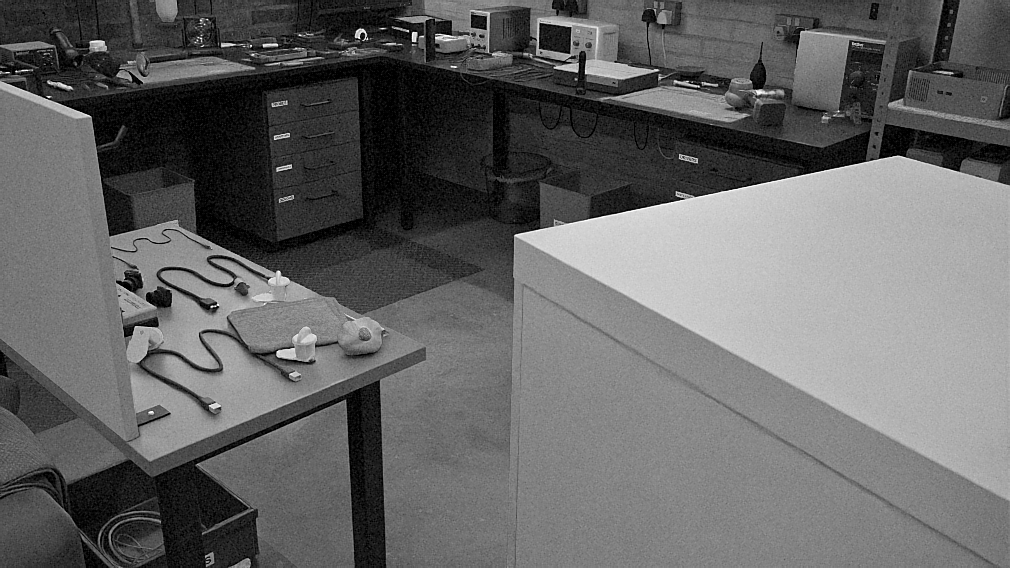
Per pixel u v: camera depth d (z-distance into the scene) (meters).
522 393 1.221
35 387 2.845
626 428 1.049
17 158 1.232
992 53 2.878
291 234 3.851
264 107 3.619
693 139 3.058
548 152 4.325
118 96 3.131
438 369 2.999
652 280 1.036
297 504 2.345
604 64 3.465
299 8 4.334
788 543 0.874
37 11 3.539
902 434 0.756
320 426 2.677
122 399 1.212
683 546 1.005
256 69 3.544
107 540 1.929
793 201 1.302
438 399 2.828
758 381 0.862
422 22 4.200
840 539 0.821
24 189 1.245
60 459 2.503
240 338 1.515
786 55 3.409
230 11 4.095
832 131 2.834
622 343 1.024
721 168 2.960
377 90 4.789
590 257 1.095
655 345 0.974
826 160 2.733
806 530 0.852
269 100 3.603
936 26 2.968
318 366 1.434
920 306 0.986
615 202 3.709
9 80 2.990
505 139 4.492
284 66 3.578
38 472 1.335
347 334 1.438
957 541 0.720
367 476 1.542
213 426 1.274
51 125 1.126
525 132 4.392
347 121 3.893
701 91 3.334
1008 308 0.986
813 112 3.064
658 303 0.980
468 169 4.723
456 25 4.514
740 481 0.912
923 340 0.912
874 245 1.150
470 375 2.967
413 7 4.687
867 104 2.952
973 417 0.782
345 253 3.895
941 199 1.323
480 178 4.681
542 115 4.290
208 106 3.891
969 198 1.330
